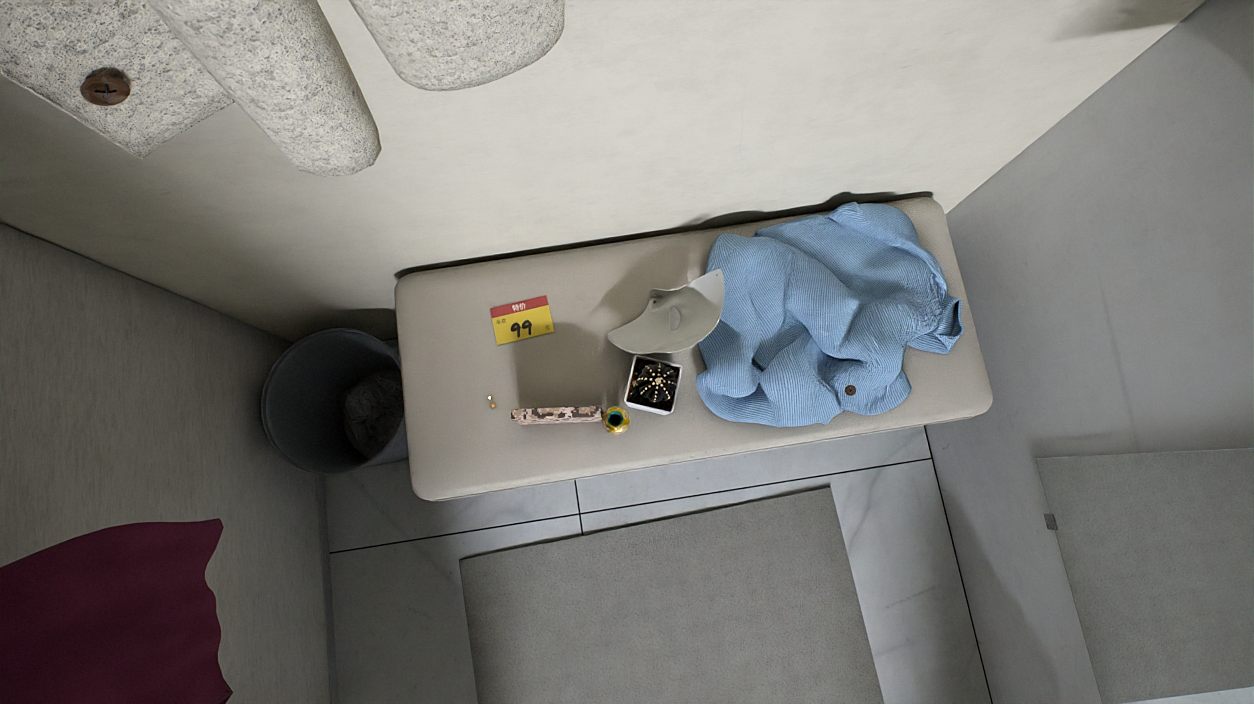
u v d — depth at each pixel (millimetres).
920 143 884
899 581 1343
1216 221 685
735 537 1356
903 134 850
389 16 321
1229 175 664
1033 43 688
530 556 1353
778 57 643
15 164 623
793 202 1024
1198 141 692
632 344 954
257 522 1123
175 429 950
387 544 1368
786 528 1359
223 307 1093
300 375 1229
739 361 935
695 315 953
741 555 1349
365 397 1387
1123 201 799
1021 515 1105
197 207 755
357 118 323
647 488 1383
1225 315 691
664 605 1332
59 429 752
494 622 1328
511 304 1009
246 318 1166
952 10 612
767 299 970
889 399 968
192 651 729
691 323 951
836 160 896
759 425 973
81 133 593
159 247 840
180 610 715
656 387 864
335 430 1366
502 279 1020
